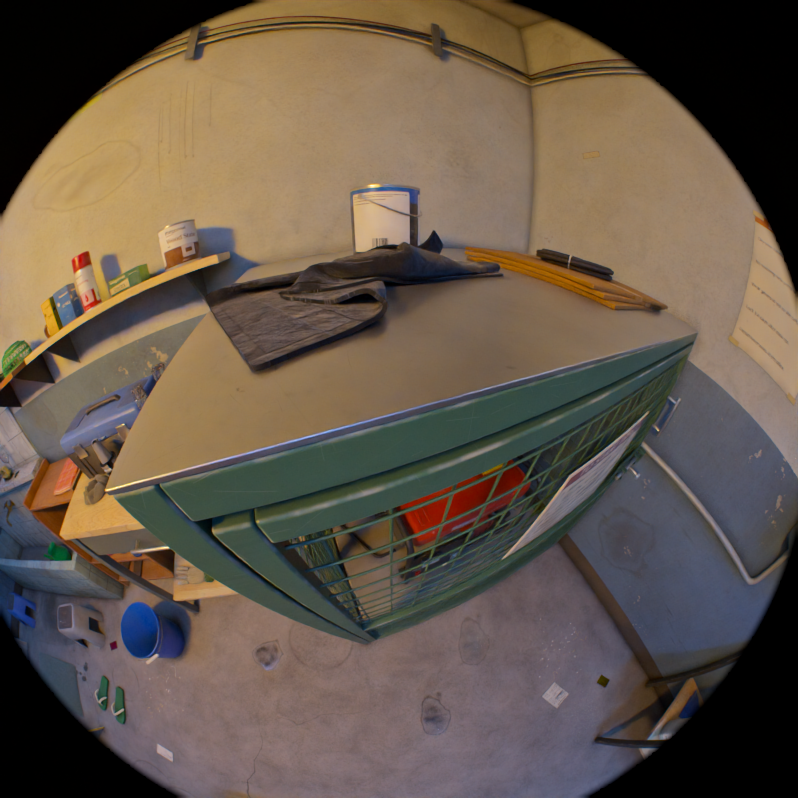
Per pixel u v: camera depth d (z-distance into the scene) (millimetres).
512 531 1164
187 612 865
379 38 216
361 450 104
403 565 1080
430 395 107
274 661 766
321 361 133
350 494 122
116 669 421
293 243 661
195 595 790
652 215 356
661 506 574
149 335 619
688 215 232
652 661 393
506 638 825
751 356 188
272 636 862
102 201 280
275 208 573
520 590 998
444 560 980
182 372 137
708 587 279
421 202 698
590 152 413
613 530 805
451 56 291
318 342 144
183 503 86
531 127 534
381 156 560
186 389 120
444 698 646
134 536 458
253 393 113
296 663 774
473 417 119
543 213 764
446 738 485
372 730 539
